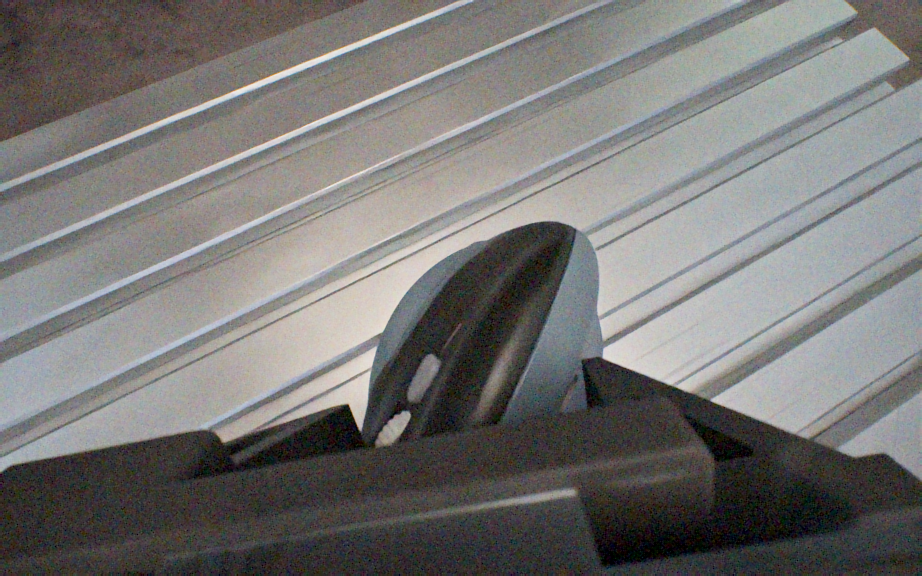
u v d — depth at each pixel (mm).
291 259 157
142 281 159
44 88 1279
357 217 163
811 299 152
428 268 156
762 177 168
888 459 54
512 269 87
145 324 150
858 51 188
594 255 96
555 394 77
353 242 160
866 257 157
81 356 146
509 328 75
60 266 157
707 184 181
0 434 142
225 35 1343
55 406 143
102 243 160
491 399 71
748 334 148
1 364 145
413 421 84
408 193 166
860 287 166
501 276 91
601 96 181
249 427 150
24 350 159
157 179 168
